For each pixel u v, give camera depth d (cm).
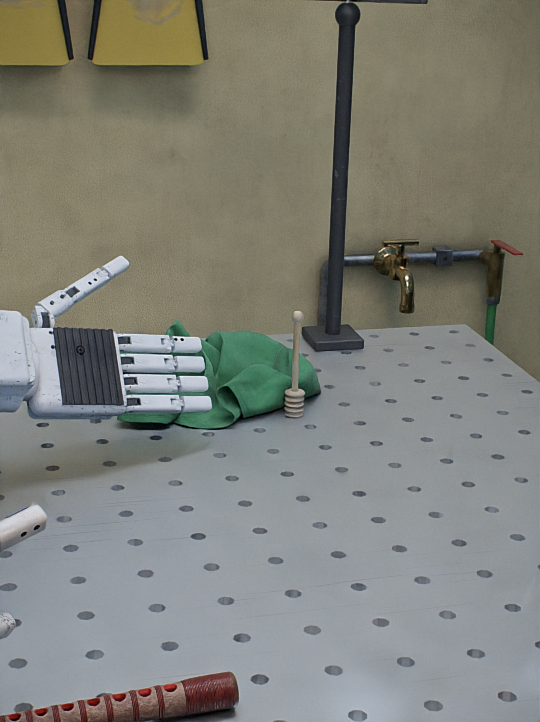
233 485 114.0
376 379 140.7
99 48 201.9
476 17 222.2
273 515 108.6
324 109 220.5
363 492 113.6
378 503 111.4
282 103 218.3
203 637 90.3
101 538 103.8
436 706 84.1
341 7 138.6
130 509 108.9
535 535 106.6
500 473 118.1
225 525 106.6
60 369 111.9
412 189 229.7
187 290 225.0
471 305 240.7
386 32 218.9
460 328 158.7
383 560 101.7
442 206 232.4
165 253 221.7
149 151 215.0
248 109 217.1
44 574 98.1
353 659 88.2
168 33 203.8
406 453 121.8
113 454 119.6
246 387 128.6
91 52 201.2
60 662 86.9
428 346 152.0
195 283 224.9
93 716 78.8
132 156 214.6
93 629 90.9
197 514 108.4
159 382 117.4
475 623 93.1
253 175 221.1
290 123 219.8
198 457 119.5
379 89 221.9
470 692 84.9
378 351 149.6
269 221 224.7
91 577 97.8
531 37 226.1
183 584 97.2
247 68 214.7
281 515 108.7
